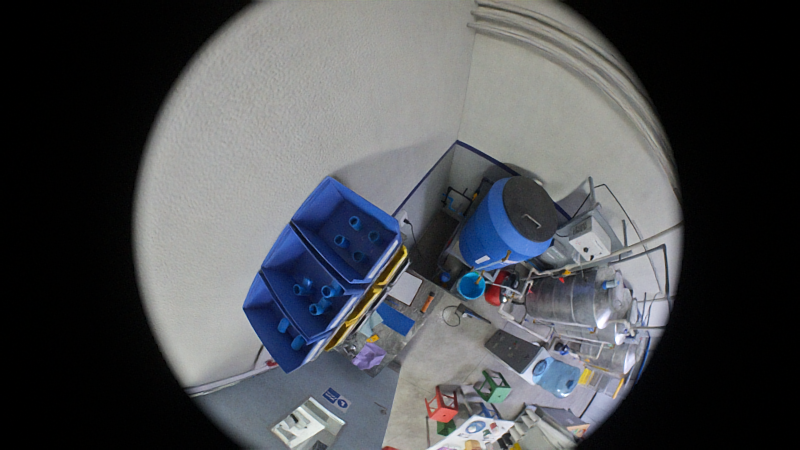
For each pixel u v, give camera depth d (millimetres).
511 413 942
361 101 298
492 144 945
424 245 2111
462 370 1455
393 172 653
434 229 2181
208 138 74
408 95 407
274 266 328
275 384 364
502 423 557
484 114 781
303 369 640
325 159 332
